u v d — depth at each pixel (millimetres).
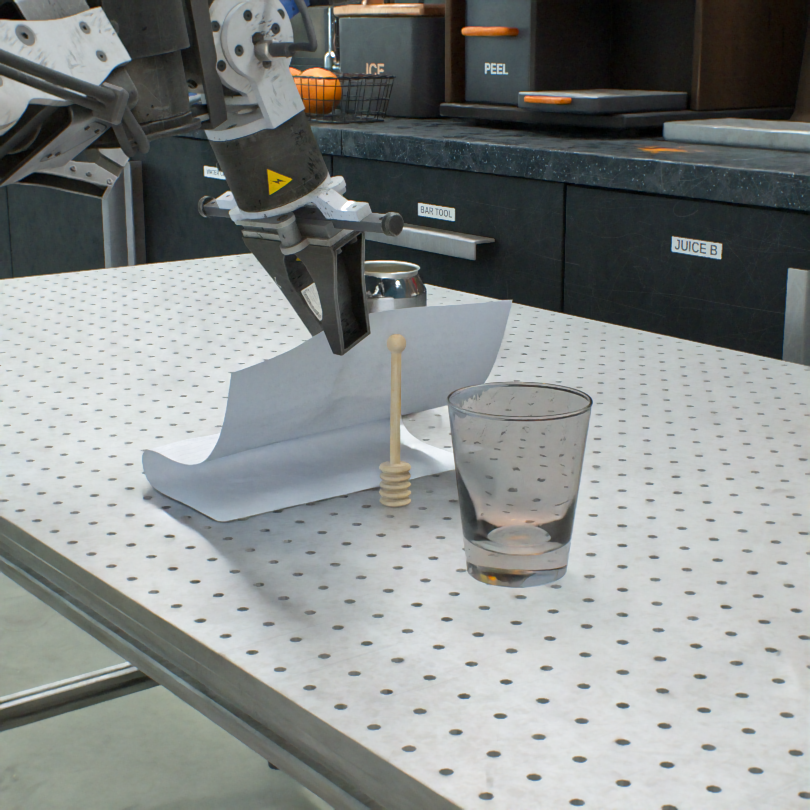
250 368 863
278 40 808
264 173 832
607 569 846
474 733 651
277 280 904
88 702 1946
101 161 1128
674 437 1114
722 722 661
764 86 2010
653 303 1668
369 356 935
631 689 694
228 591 814
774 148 1716
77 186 1128
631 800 595
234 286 1759
